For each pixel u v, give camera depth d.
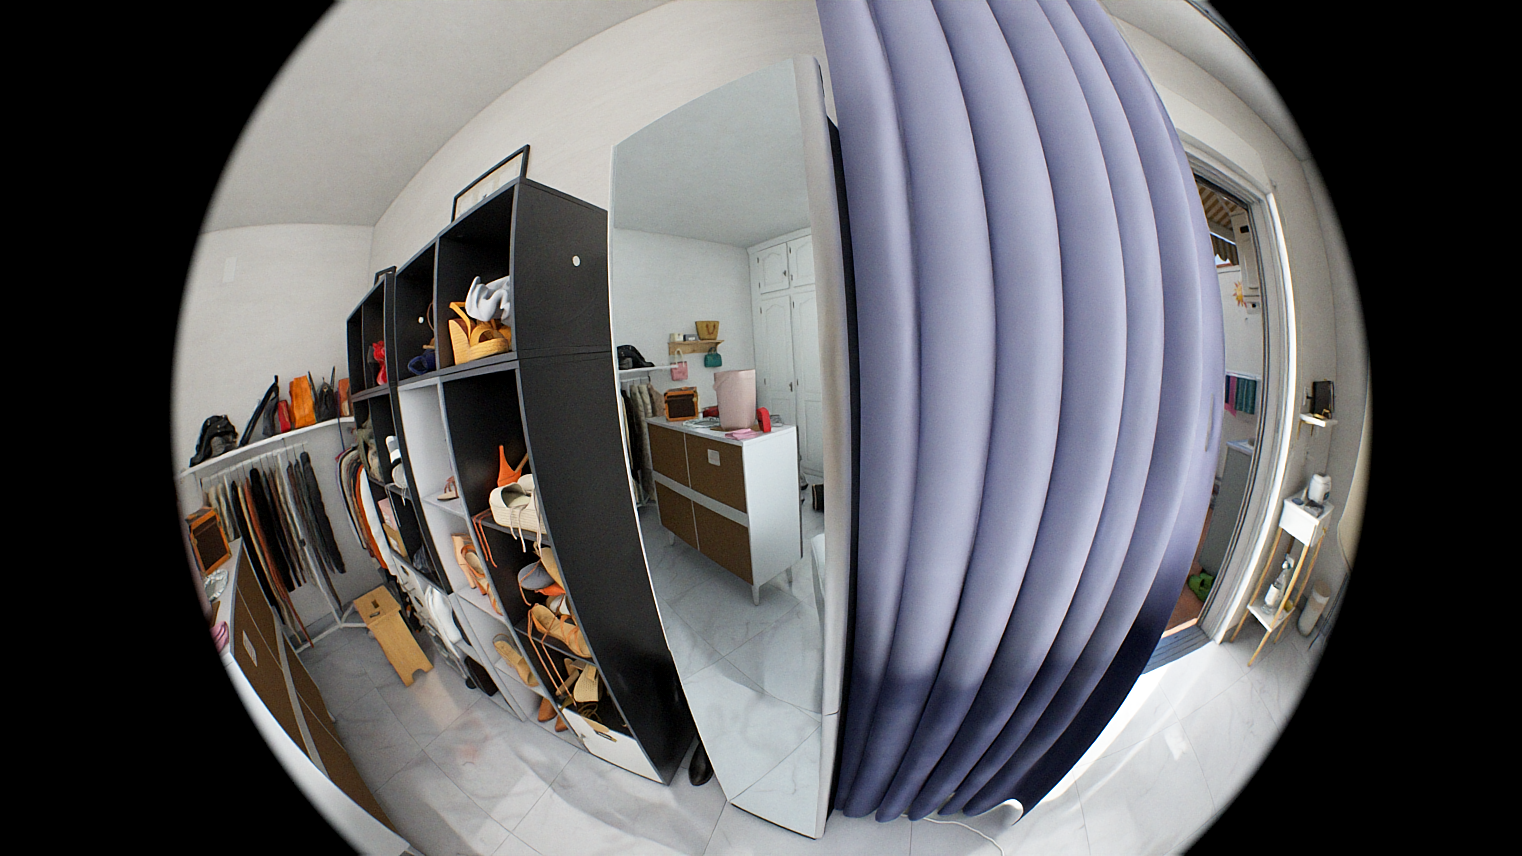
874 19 0.381
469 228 0.580
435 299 0.585
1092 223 0.288
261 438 0.581
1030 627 0.405
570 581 0.629
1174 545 0.359
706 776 0.834
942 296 0.366
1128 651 0.403
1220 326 0.247
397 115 0.611
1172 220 0.241
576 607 0.632
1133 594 0.342
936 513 0.413
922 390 0.418
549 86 0.839
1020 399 0.362
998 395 0.393
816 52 0.656
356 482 0.994
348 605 1.075
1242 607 0.488
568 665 0.909
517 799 0.558
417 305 0.745
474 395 0.718
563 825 0.523
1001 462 0.392
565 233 0.620
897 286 0.381
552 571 0.759
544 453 0.599
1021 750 0.468
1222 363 0.253
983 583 0.416
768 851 0.549
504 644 0.924
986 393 0.381
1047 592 0.388
